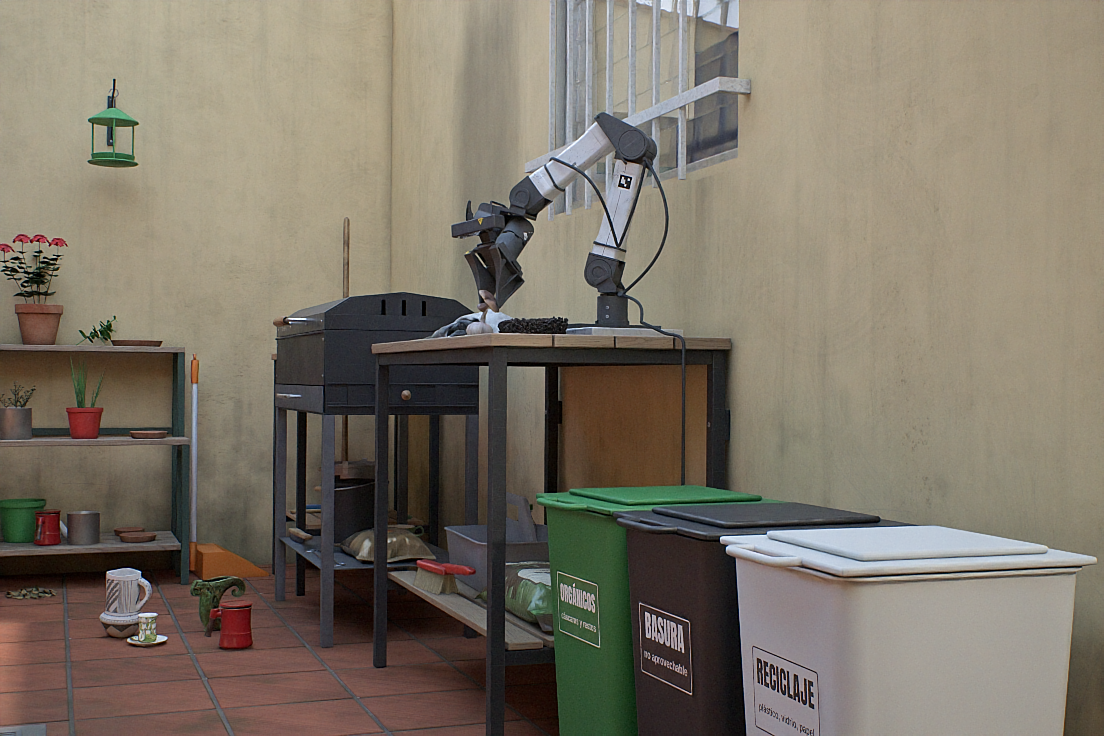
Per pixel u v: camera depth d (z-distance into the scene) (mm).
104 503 4843
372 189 5194
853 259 2193
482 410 4080
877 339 2127
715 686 1803
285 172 5076
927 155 2009
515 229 2714
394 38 5183
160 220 4914
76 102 4811
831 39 2261
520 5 3778
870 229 2148
